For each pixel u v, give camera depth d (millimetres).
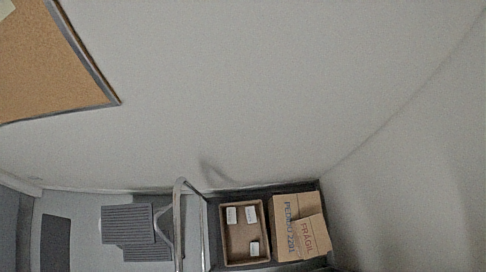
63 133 515
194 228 1269
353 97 501
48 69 277
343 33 314
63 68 288
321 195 1299
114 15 239
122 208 903
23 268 798
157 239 1029
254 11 274
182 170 917
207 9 264
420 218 463
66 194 1298
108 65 324
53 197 1267
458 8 209
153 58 333
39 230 1092
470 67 273
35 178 994
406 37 307
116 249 1143
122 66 335
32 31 194
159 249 1000
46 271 919
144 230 860
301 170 1112
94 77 326
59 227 1143
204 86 421
